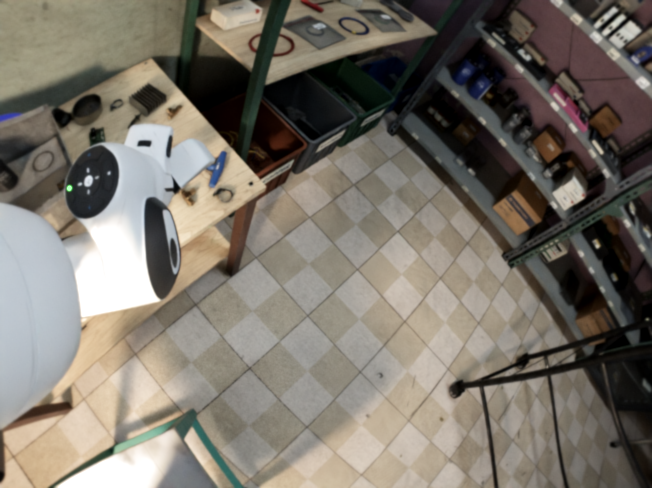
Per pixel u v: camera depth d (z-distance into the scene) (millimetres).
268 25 619
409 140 1936
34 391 97
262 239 1407
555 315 1826
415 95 1627
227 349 1195
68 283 131
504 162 1953
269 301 1318
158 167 375
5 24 479
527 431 1449
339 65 1688
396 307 1486
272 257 1392
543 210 1623
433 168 1908
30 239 106
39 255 108
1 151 489
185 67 966
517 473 1333
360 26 1046
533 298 1803
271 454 1089
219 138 797
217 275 1289
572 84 1206
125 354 1053
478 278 1706
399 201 1723
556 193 1407
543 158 1531
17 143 504
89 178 253
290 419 1165
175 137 759
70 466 808
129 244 289
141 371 1052
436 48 1790
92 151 256
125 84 769
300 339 1299
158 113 769
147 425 979
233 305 1266
